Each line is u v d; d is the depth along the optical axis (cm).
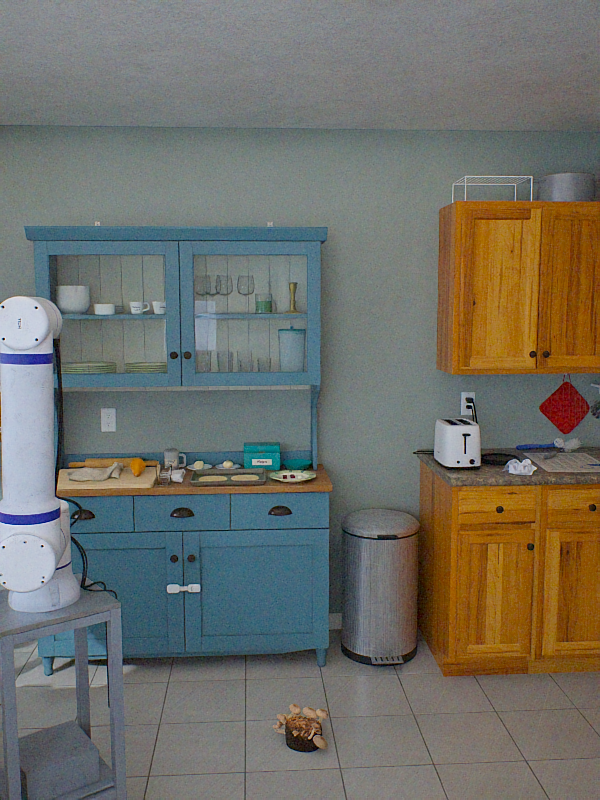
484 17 218.8
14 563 194.4
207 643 337.6
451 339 345.0
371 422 374.8
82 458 365.4
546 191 346.9
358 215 362.2
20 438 193.3
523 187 365.6
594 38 236.4
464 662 336.0
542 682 330.9
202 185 356.0
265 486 329.3
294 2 207.6
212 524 331.2
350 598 349.3
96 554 330.4
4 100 306.0
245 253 328.6
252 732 292.9
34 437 194.3
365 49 246.0
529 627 325.7
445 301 354.8
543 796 254.4
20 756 223.0
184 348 331.9
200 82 282.0
